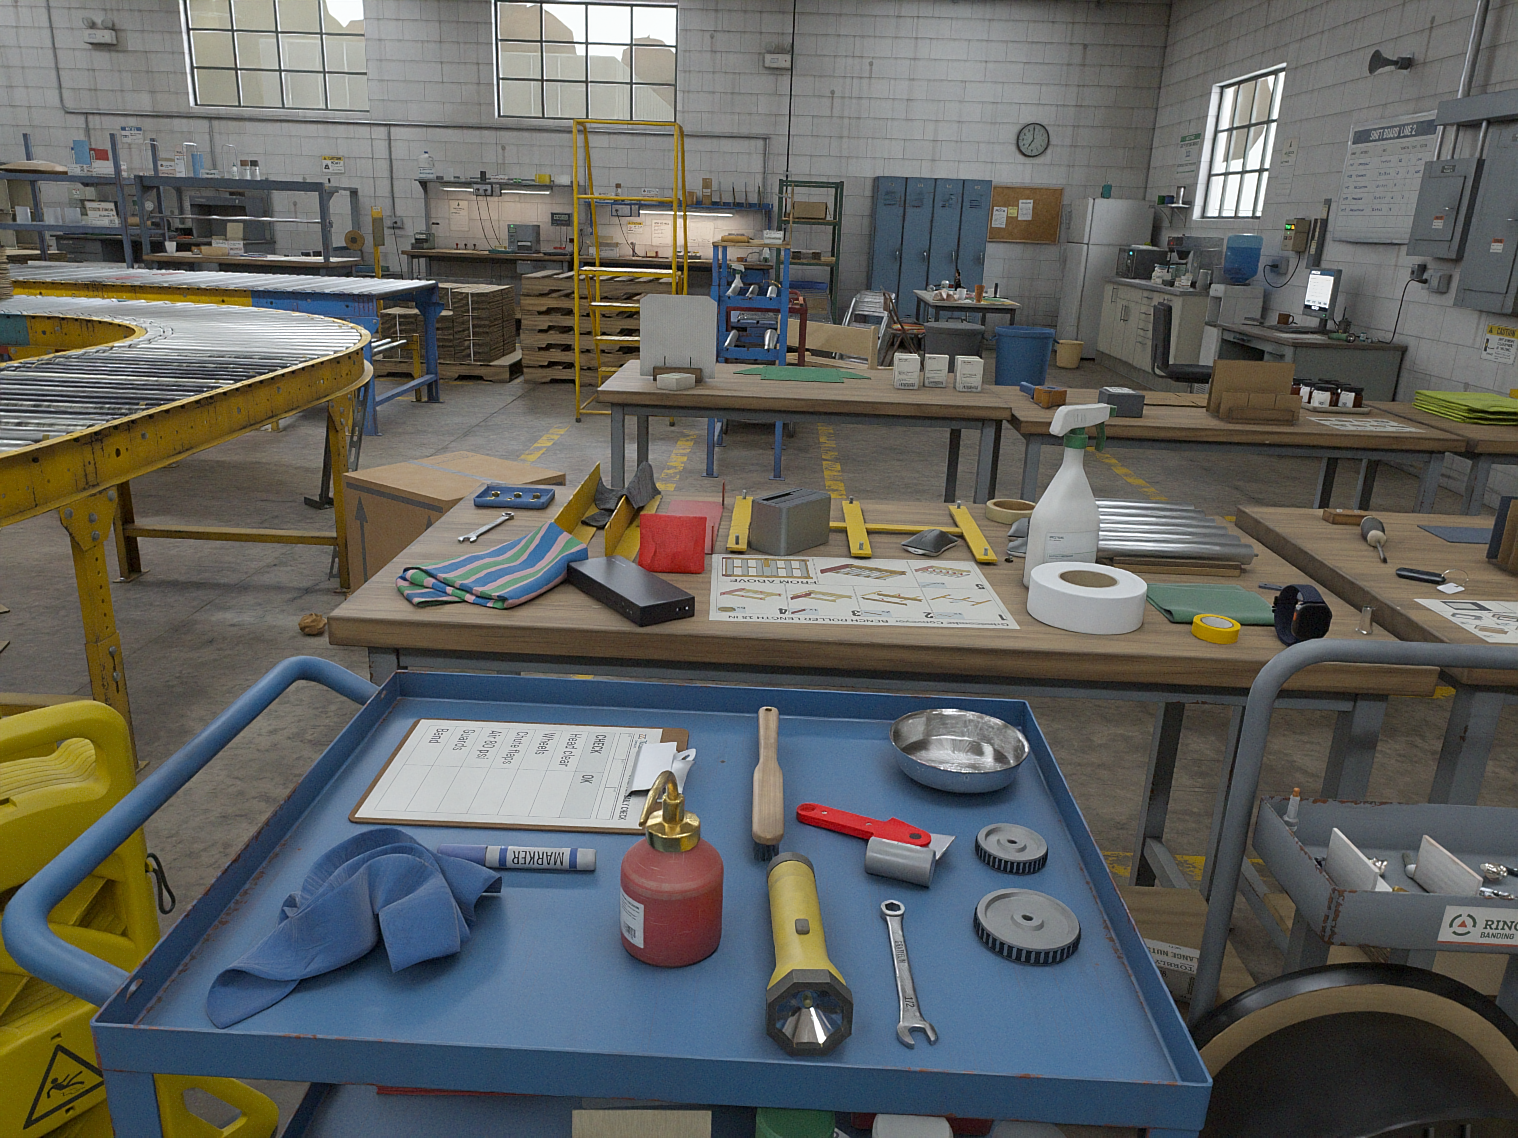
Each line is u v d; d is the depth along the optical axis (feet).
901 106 39.111
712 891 2.857
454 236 40.965
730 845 3.440
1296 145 27.965
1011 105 38.982
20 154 40.595
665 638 4.673
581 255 40.630
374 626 4.701
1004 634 4.785
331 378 12.760
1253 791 3.781
